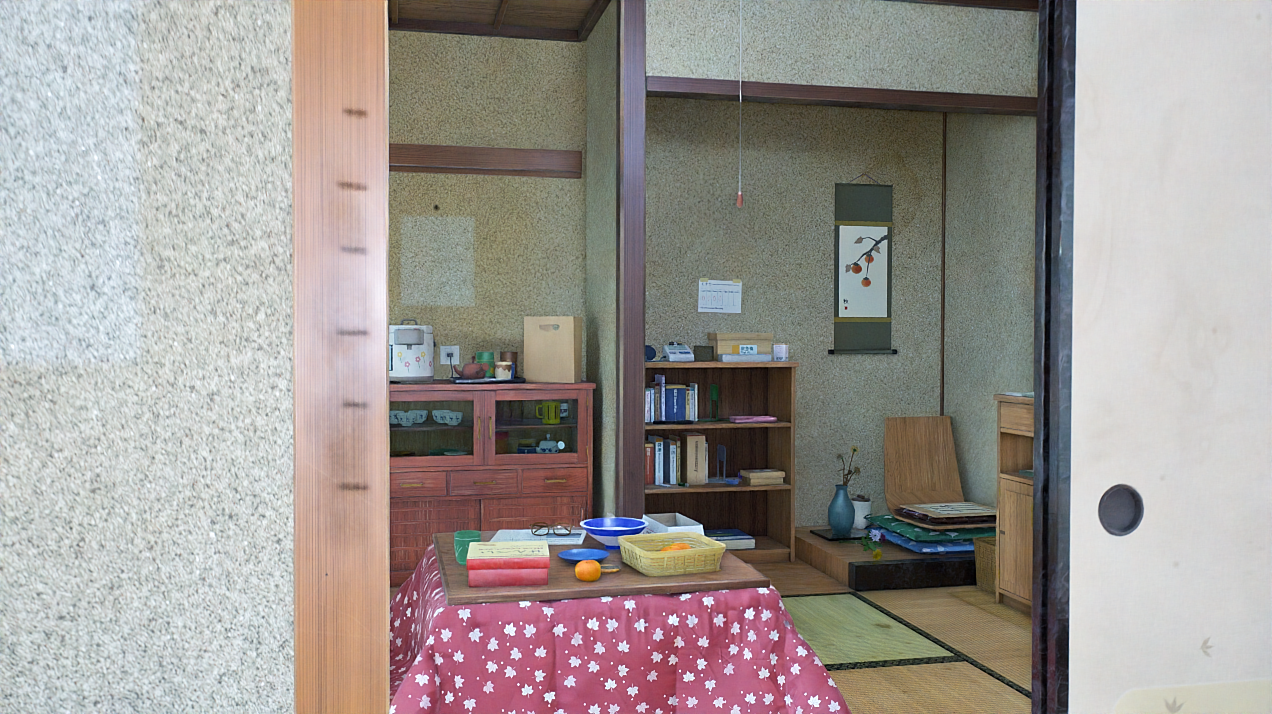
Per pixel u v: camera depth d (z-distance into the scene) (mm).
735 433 5049
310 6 1157
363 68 1170
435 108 4741
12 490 1114
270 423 1168
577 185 4889
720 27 4112
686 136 4998
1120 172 1408
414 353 4427
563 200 4876
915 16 4290
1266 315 1462
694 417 4883
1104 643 1417
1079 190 1395
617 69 4082
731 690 2584
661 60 4063
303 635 1169
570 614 2527
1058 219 1393
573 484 4464
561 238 4878
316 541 1170
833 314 5180
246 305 1160
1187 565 1443
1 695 1115
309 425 1165
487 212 4801
